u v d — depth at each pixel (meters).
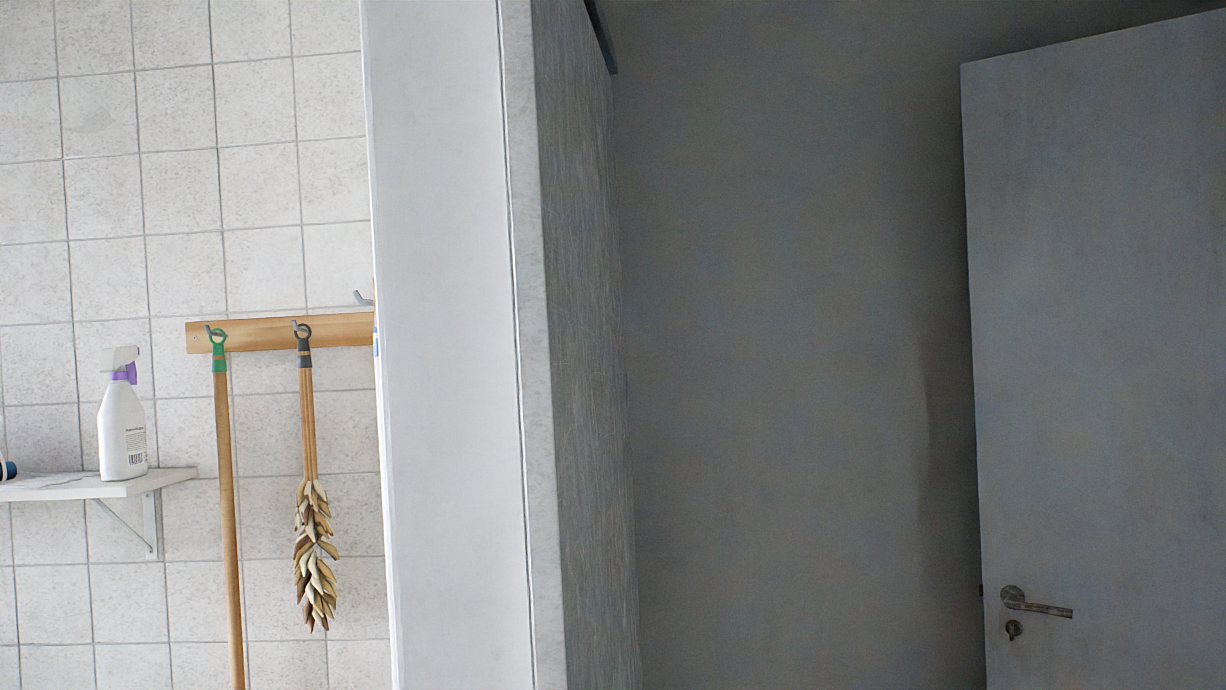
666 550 1.922
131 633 1.622
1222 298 1.475
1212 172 1.475
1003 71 1.659
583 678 1.036
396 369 0.993
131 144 1.600
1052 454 1.639
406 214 0.988
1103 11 1.807
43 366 1.627
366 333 1.548
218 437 1.538
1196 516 1.510
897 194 1.856
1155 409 1.539
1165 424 1.531
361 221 1.563
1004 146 1.664
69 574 1.631
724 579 1.911
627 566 1.649
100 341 1.615
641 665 1.848
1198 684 1.519
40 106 1.616
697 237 1.900
